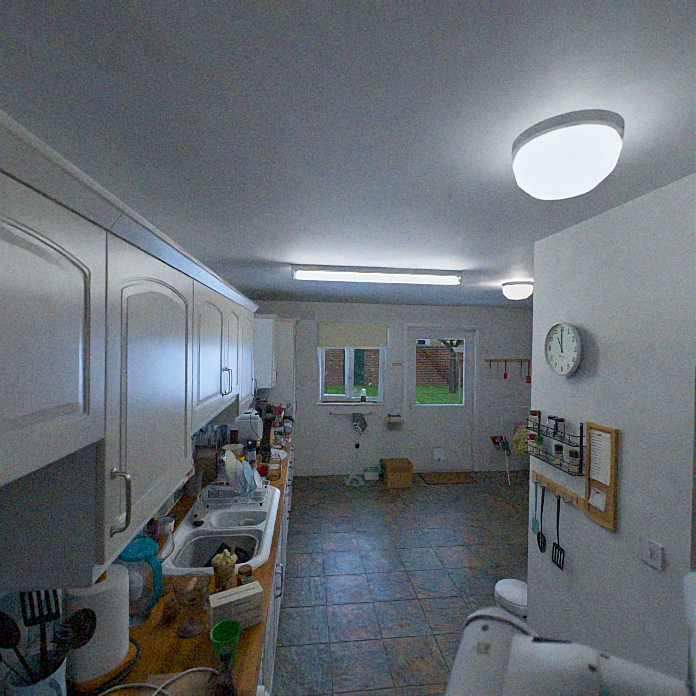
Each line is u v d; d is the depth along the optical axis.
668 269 1.257
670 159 1.095
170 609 1.239
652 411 1.308
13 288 0.542
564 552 1.696
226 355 1.994
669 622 1.236
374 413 5.269
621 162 1.118
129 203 1.518
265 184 1.314
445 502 4.357
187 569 1.499
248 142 1.038
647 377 1.329
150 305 1.018
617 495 1.449
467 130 0.963
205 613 1.283
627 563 1.400
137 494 0.960
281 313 5.101
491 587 2.844
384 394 5.292
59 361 0.646
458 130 0.964
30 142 0.523
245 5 0.614
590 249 1.606
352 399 5.306
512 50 0.699
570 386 1.715
